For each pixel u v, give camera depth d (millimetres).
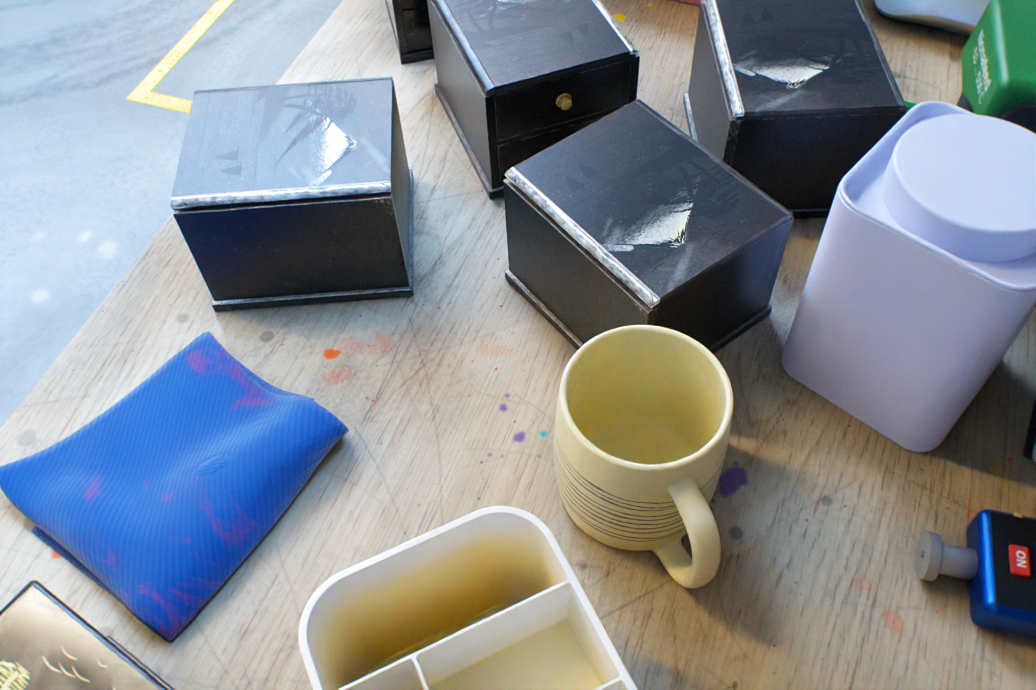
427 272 615
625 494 436
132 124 2107
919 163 439
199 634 472
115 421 547
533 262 563
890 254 440
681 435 522
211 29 2319
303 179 536
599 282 504
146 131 2091
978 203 422
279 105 577
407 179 642
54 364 580
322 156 547
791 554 487
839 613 468
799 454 523
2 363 1708
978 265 426
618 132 551
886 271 449
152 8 2384
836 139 578
